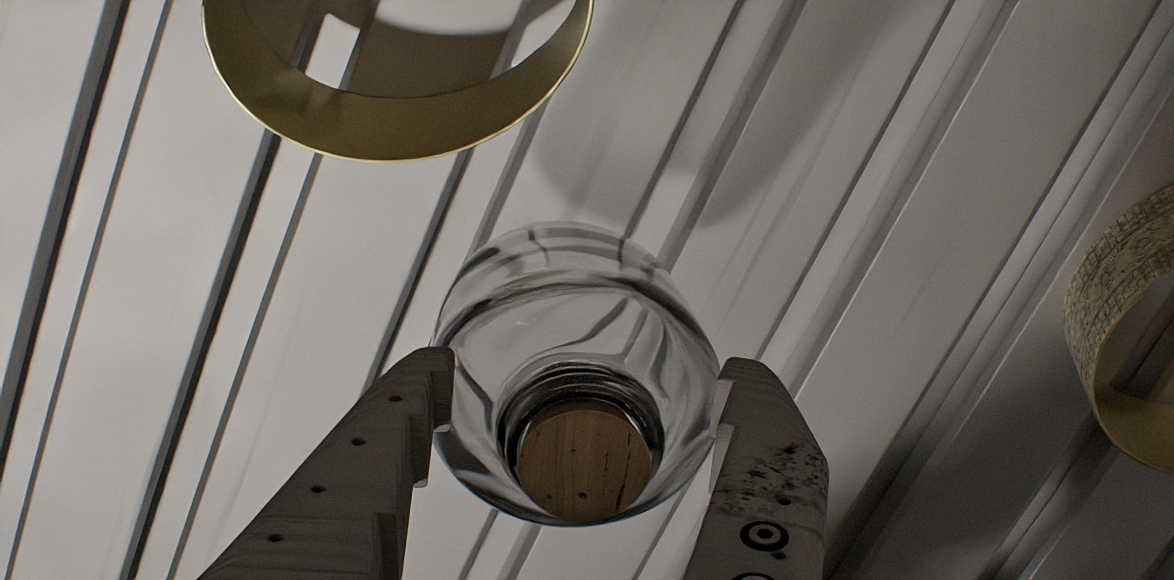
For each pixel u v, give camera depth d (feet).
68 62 1.071
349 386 1.201
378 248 1.142
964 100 1.083
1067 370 1.191
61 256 1.192
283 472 1.241
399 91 1.082
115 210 1.127
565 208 1.126
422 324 1.220
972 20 1.096
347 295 1.161
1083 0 1.046
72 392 1.205
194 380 1.247
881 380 1.196
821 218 1.129
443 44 1.065
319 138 1.020
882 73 1.074
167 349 1.185
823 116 1.090
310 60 1.114
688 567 0.681
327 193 1.120
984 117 1.089
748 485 0.723
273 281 1.159
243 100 0.995
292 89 1.050
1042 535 1.286
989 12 1.075
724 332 1.175
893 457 1.280
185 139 1.100
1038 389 1.200
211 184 1.117
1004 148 1.101
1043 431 1.219
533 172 1.112
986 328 1.220
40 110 1.089
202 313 1.170
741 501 0.715
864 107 1.086
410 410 0.753
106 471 1.242
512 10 1.053
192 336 1.180
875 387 1.199
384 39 1.063
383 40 1.064
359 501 0.703
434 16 1.055
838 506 1.255
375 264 1.148
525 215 1.128
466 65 1.072
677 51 1.067
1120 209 1.124
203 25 0.968
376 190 1.119
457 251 1.189
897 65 1.071
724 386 0.787
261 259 1.193
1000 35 1.059
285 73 1.058
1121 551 1.279
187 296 1.162
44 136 1.099
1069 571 1.289
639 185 1.116
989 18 1.071
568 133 1.097
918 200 1.121
